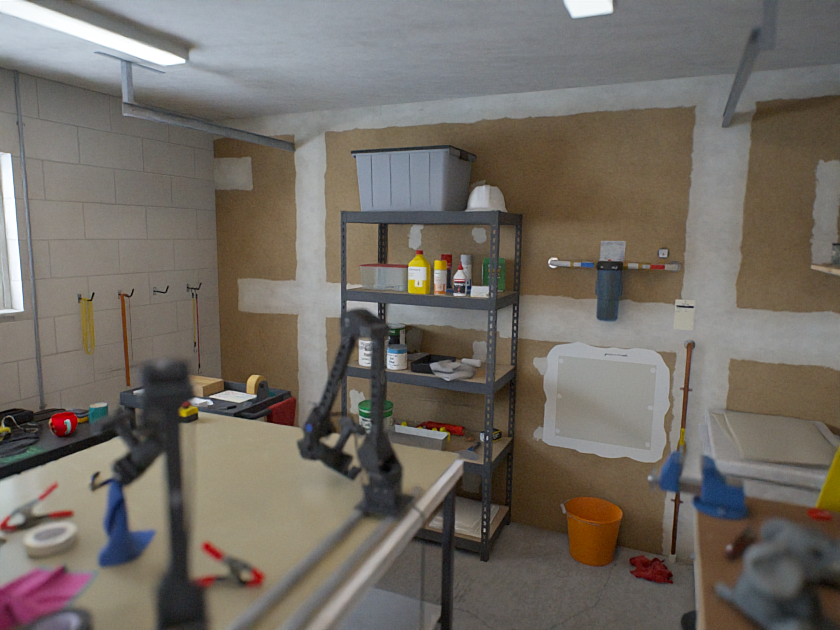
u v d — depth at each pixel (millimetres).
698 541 1484
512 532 3264
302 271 3794
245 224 3944
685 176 2788
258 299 3976
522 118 3079
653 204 2862
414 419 3575
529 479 3307
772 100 2605
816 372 2660
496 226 2728
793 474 2070
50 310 3025
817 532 1108
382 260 3521
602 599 2674
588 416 3120
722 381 2828
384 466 1727
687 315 2852
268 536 1550
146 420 1224
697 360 2863
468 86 2952
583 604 2635
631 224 2915
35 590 1293
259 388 2873
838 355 2617
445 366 2981
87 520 1623
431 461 2078
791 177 2610
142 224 3502
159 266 3638
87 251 3190
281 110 3598
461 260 3199
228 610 1246
